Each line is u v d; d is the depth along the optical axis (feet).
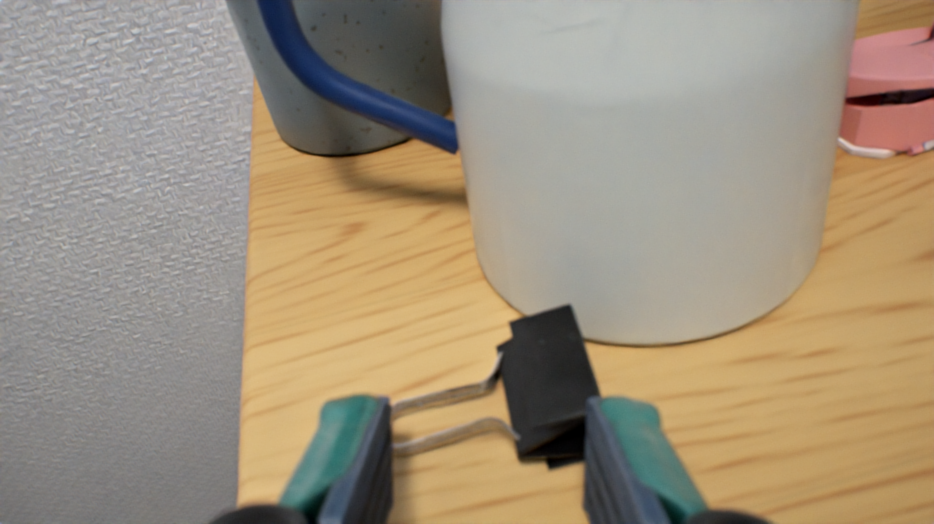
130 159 1.590
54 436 2.061
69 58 1.432
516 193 0.540
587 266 0.544
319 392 0.615
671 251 0.518
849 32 0.477
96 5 1.383
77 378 1.946
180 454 2.215
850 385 0.531
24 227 1.639
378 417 0.434
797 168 0.504
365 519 0.373
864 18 0.946
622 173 0.482
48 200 1.610
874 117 0.703
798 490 0.478
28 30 1.386
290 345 0.665
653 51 0.429
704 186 0.483
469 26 0.492
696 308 0.554
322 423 0.429
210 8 1.428
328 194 0.847
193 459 2.242
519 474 0.522
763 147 0.475
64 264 1.720
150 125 1.551
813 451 0.497
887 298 0.587
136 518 2.364
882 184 0.693
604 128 0.463
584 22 0.431
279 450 0.576
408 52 0.839
